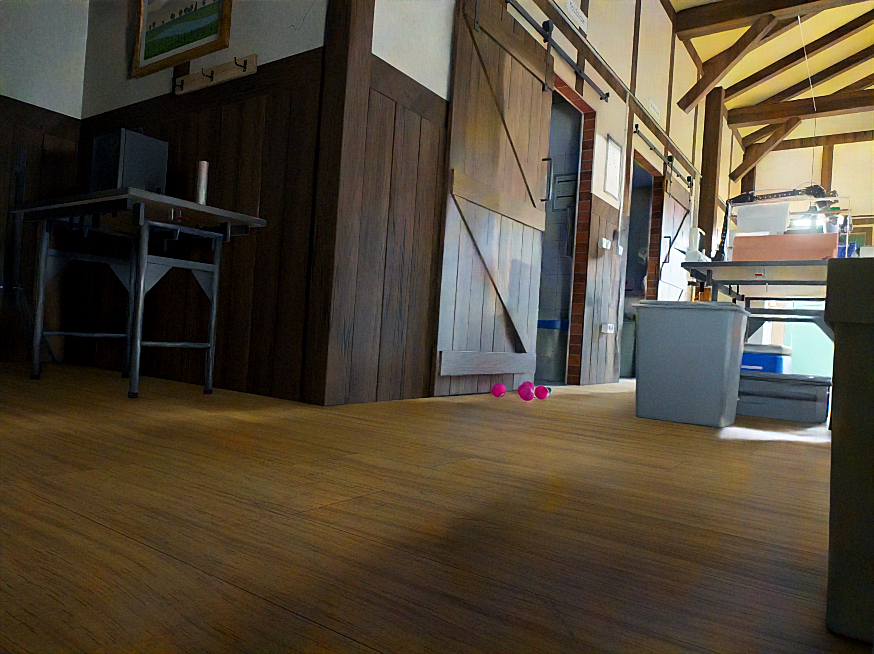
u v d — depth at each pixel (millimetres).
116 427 1645
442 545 887
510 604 705
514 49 3356
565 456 1653
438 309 2925
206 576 727
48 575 701
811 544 1011
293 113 2558
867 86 8717
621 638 640
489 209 3234
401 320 2752
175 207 2279
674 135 6347
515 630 642
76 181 3624
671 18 6029
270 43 2662
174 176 3043
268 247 2614
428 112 2840
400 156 2688
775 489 1414
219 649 567
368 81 2480
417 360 2869
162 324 3047
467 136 3045
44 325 3522
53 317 3559
